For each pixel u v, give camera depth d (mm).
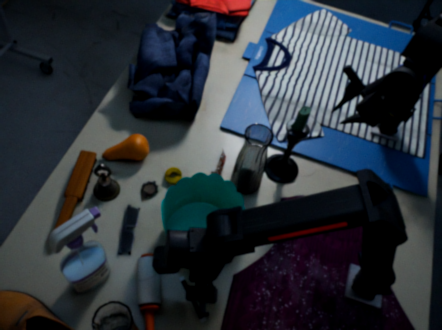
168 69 1220
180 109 1153
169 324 912
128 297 932
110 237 1003
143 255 942
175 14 1437
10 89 2303
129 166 1115
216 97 1282
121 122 1190
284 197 1118
